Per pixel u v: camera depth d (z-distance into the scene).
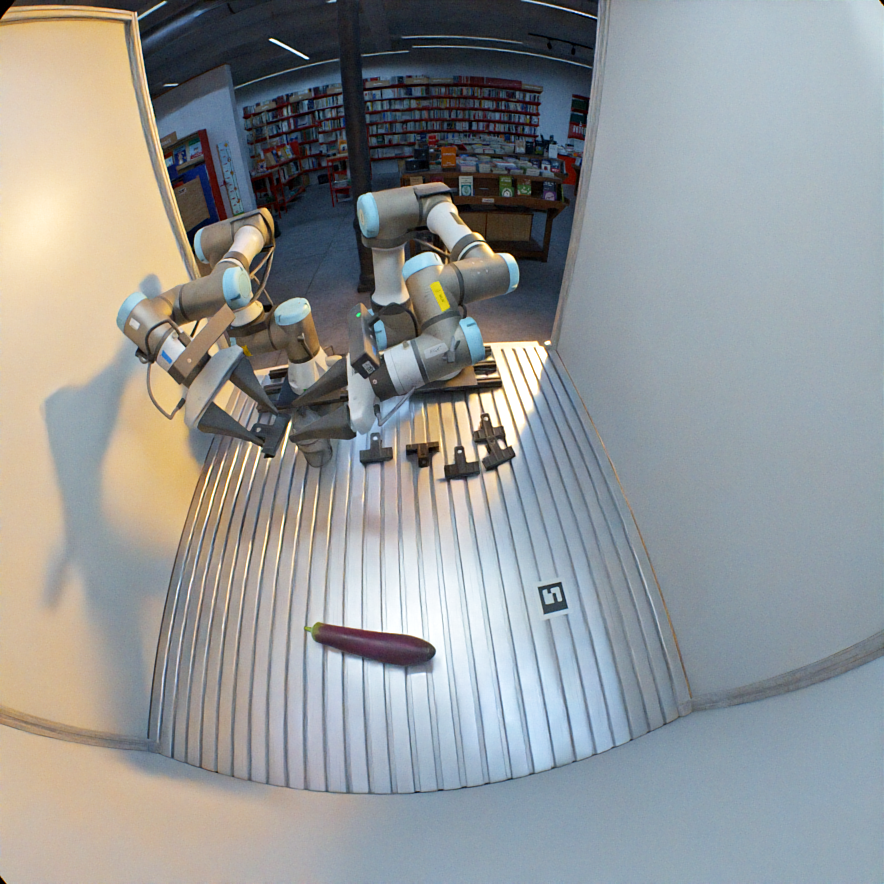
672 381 0.481
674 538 0.496
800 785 0.068
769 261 0.247
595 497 0.659
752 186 0.234
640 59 0.316
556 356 0.949
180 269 0.589
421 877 0.131
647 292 0.510
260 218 0.506
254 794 0.276
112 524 0.390
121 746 0.255
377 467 0.709
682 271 0.409
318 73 5.318
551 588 0.549
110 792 0.119
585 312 0.758
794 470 0.254
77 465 0.321
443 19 3.748
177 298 0.394
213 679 0.426
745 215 0.261
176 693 0.400
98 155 0.258
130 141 0.322
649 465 0.568
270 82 5.152
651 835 0.116
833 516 0.196
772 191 0.208
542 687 0.449
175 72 2.470
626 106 0.405
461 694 0.447
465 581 0.561
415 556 0.590
